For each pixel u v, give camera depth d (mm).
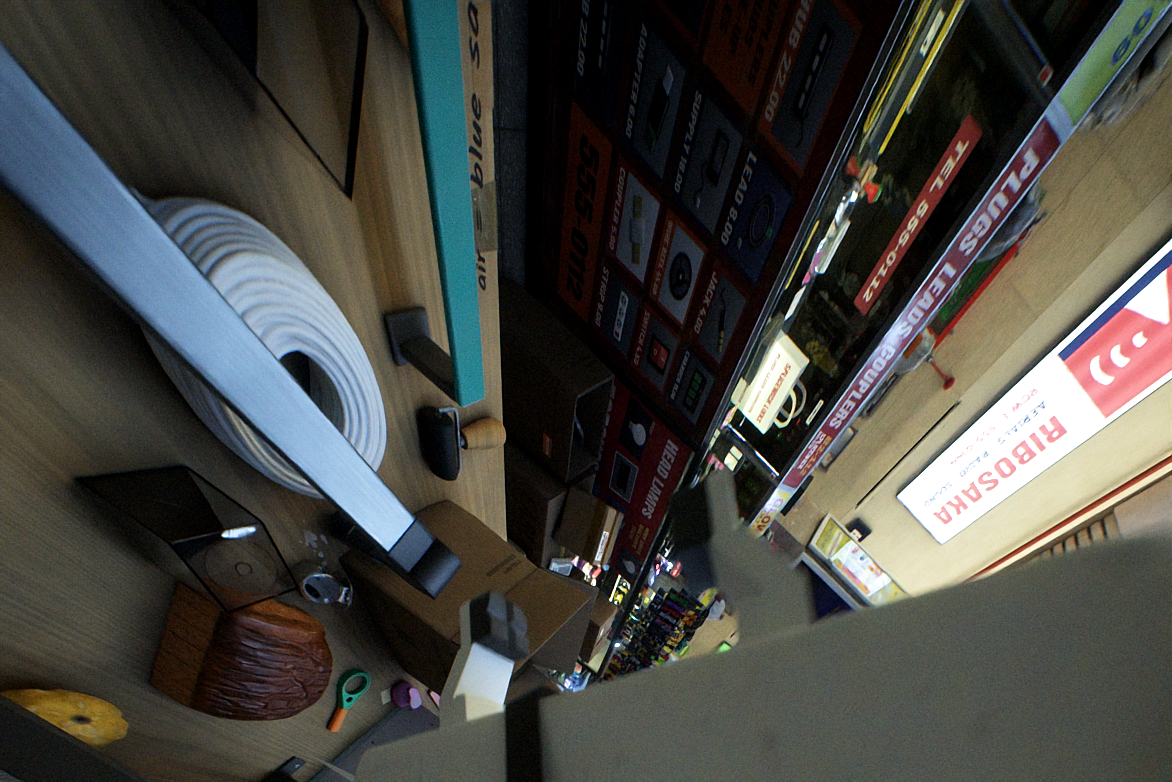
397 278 328
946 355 3595
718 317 1022
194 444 286
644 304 1077
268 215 248
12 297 195
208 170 219
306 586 413
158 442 270
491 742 82
